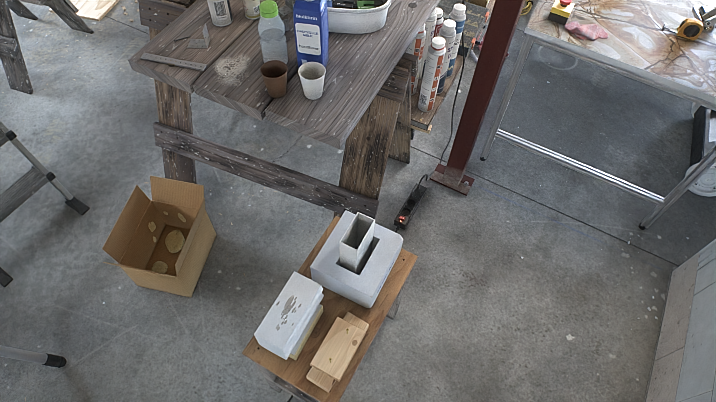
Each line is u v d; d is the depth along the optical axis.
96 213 2.094
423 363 1.773
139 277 1.814
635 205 2.196
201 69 1.316
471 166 2.296
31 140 2.318
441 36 1.744
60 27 2.815
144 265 1.937
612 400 1.708
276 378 1.548
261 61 1.348
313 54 1.265
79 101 2.472
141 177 2.209
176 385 1.702
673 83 1.545
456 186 2.203
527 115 2.495
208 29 1.423
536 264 2.013
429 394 1.711
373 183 1.686
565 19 1.661
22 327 1.797
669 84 1.555
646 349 1.816
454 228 2.102
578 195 2.218
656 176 2.295
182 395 1.684
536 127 2.450
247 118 2.429
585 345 1.823
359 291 1.313
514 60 2.737
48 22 2.842
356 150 1.634
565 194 2.219
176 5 1.563
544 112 2.512
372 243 1.448
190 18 1.452
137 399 1.670
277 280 1.943
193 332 1.813
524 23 2.937
